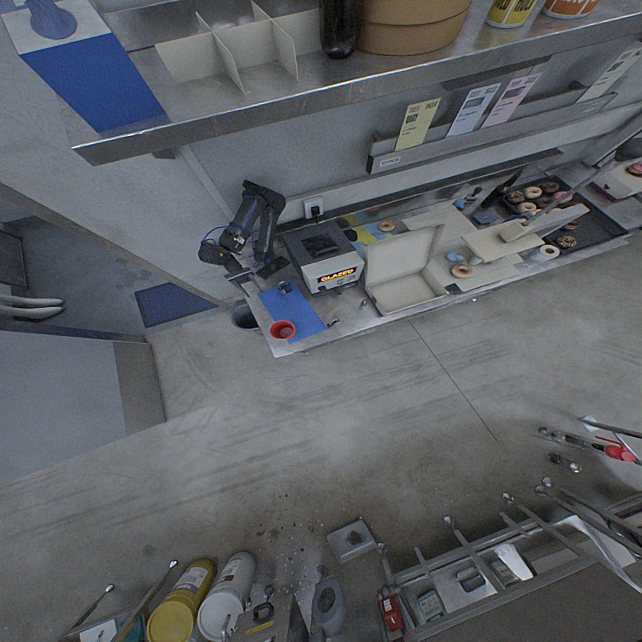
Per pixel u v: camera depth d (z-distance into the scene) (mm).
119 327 1809
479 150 790
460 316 1756
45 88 361
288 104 311
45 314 1800
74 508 1423
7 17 239
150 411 1478
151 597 1132
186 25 340
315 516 1374
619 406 1520
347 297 869
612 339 1665
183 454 1503
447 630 859
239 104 298
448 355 1662
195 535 1361
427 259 802
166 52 286
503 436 1483
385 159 606
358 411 1557
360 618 1223
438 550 1306
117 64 242
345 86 312
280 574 1292
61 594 1291
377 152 592
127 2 310
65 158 457
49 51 218
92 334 1378
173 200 625
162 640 1035
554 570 939
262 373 1659
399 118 604
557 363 1621
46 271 2001
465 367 1631
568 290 1799
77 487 1460
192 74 313
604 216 923
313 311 850
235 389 1628
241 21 353
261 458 1482
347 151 651
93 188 529
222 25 351
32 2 213
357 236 958
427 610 1007
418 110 512
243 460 1482
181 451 1509
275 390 1618
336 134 591
